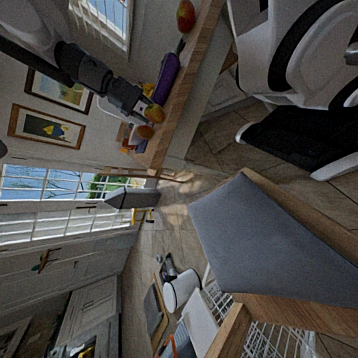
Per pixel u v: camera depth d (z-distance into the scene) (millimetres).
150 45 940
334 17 156
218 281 290
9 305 1553
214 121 1237
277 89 249
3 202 1208
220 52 386
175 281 802
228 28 372
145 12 732
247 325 250
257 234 231
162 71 347
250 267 224
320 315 194
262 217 237
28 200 1313
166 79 359
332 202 460
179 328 888
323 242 188
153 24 787
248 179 318
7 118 1045
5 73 965
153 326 1090
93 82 239
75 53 206
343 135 387
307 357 346
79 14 835
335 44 178
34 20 165
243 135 679
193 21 362
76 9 821
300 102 301
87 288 2097
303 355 375
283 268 188
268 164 689
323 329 188
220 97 916
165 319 1034
